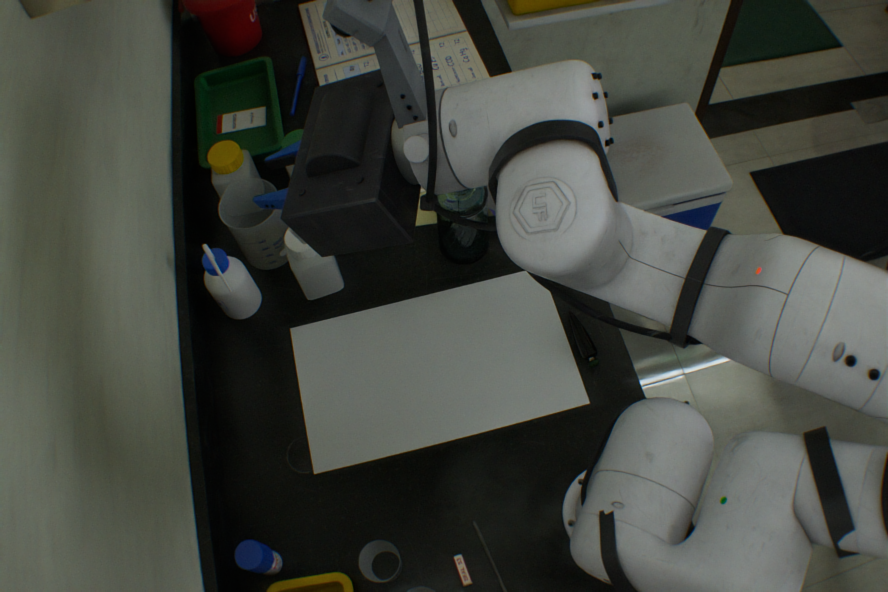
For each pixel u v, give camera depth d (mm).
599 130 440
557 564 823
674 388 1860
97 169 751
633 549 525
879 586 1562
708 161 1814
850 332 348
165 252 939
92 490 566
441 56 1237
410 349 973
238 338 994
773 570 463
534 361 955
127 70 926
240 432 924
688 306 462
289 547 847
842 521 455
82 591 499
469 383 944
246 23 1232
